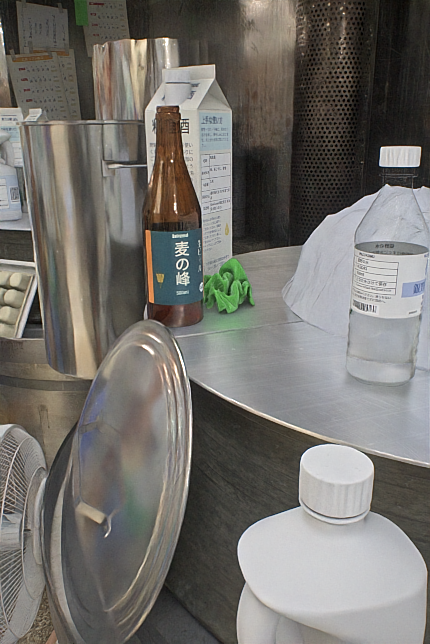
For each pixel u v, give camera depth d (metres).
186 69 0.718
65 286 1.029
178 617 0.556
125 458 0.556
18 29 2.418
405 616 0.301
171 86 0.692
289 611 0.290
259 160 2.135
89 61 2.621
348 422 0.450
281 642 0.357
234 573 0.533
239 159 2.112
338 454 0.318
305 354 0.587
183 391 0.511
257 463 0.532
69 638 0.533
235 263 0.749
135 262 1.028
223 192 0.762
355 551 0.304
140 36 2.712
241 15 2.059
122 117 1.615
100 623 0.541
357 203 0.693
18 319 1.373
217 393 0.505
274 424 0.496
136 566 0.495
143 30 2.677
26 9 2.415
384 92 1.603
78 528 0.626
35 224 1.031
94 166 0.949
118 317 1.046
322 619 0.289
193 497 0.600
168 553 0.462
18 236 1.420
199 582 0.553
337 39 1.430
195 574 0.561
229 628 0.512
